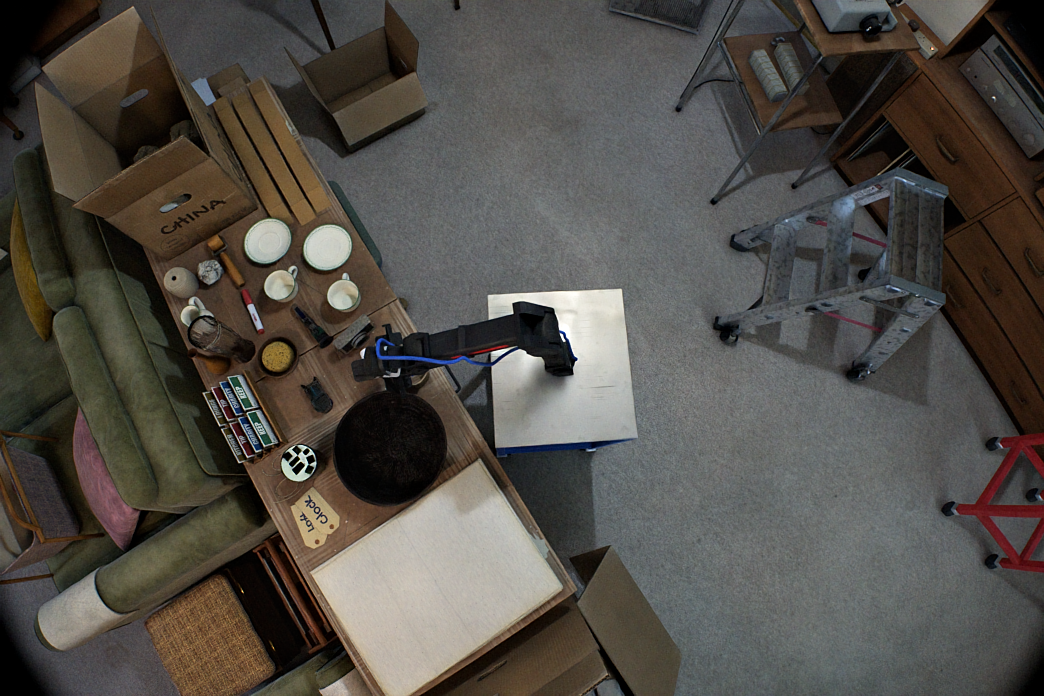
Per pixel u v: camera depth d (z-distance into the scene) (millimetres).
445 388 1355
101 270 1319
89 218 1359
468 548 1252
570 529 2005
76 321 1246
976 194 1792
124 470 1163
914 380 2211
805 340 2222
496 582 1238
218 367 1294
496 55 2457
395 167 2298
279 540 1630
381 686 1172
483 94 2404
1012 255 1777
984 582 2029
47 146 1008
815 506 2070
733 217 2331
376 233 2226
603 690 1375
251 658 1539
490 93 2407
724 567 2002
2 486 1186
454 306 2173
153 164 1050
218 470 1323
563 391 1340
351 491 1215
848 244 1744
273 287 1364
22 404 1565
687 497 2054
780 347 2209
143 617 1839
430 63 2429
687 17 2450
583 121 2398
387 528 1252
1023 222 1669
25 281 1416
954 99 1672
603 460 2068
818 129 2469
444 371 2112
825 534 2047
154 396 1254
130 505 1170
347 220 1442
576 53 2483
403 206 2259
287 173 1447
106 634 1811
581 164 2348
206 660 1522
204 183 1228
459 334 963
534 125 2380
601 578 1566
